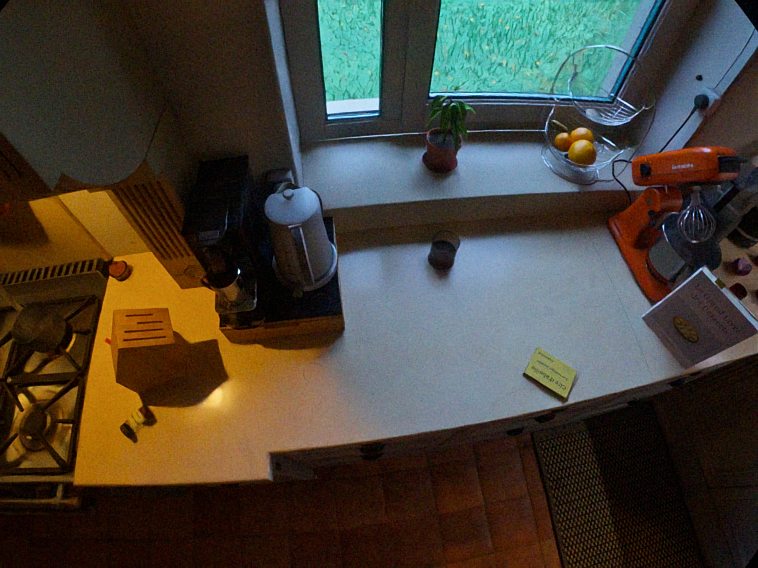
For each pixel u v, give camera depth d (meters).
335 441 0.868
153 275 1.093
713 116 0.915
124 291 1.062
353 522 1.519
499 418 0.898
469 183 1.136
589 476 1.598
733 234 1.192
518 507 1.546
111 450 0.827
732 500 1.254
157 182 0.716
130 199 0.740
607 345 0.996
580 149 1.081
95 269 1.088
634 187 1.164
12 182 0.347
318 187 1.116
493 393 0.930
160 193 0.737
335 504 1.561
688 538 1.415
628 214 1.141
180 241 0.891
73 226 0.953
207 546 1.436
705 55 0.884
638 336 1.010
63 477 0.808
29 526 1.400
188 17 0.580
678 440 1.589
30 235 0.942
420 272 1.110
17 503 0.772
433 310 1.048
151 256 1.129
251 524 1.498
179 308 1.037
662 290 1.051
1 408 0.872
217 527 1.482
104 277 1.100
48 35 0.352
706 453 1.409
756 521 1.140
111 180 0.505
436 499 1.572
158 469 0.813
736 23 0.760
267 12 0.613
